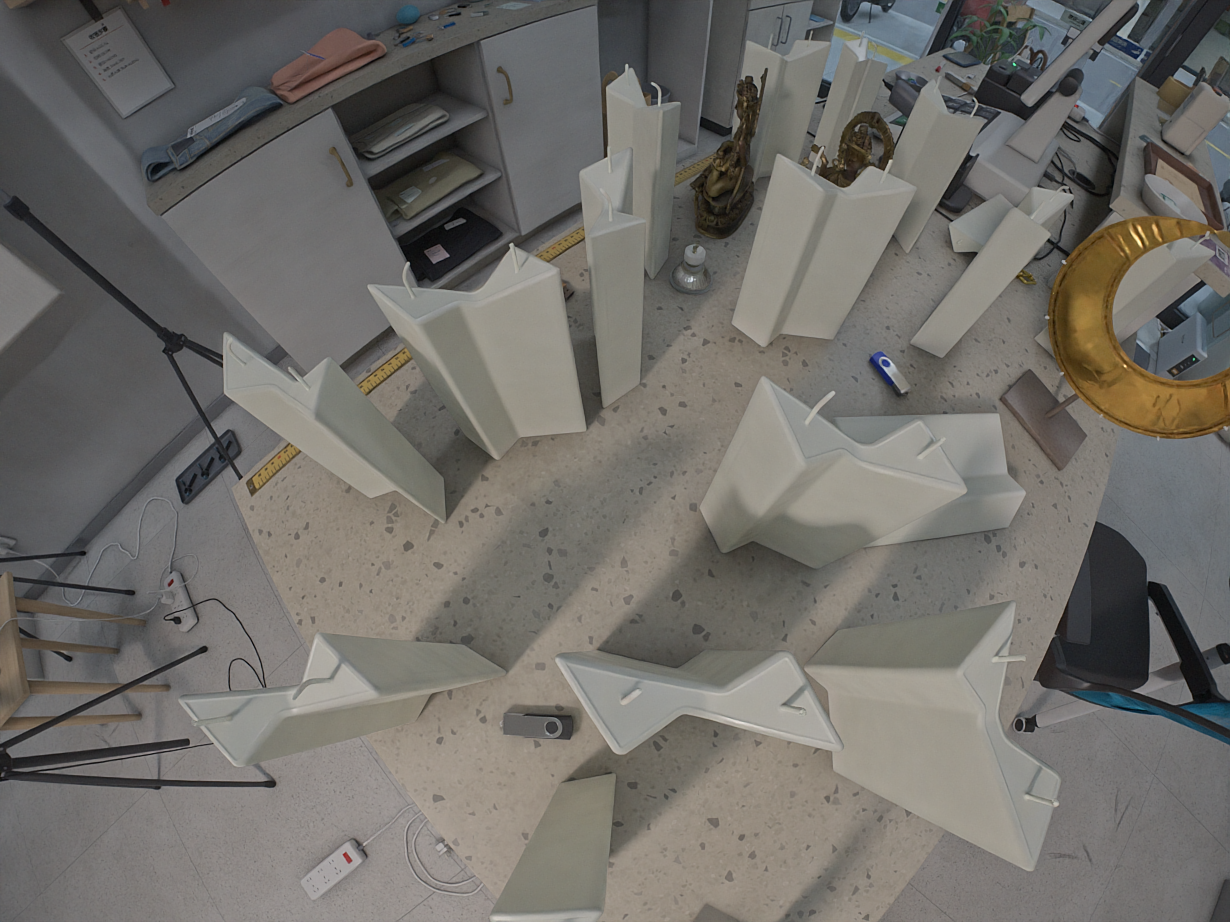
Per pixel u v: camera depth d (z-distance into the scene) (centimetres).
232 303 130.1
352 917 82.5
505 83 116.1
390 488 39.5
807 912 24.7
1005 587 34.6
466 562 37.4
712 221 51.5
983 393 43.6
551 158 151.3
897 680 20.5
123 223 86.8
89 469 115.5
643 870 26.9
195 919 76.5
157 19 63.0
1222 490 125.3
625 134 39.9
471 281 172.7
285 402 25.0
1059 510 37.5
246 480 40.8
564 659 15.8
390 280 139.5
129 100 69.8
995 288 35.1
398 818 95.7
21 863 73.7
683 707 16.6
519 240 179.5
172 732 100.5
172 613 109.7
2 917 64.1
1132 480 129.9
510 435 40.4
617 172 29.7
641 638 34.6
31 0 40.1
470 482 40.4
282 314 116.4
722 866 26.8
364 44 84.8
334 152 94.8
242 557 126.2
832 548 31.1
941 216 57.2
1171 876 70.7
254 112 78.5
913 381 44.3
